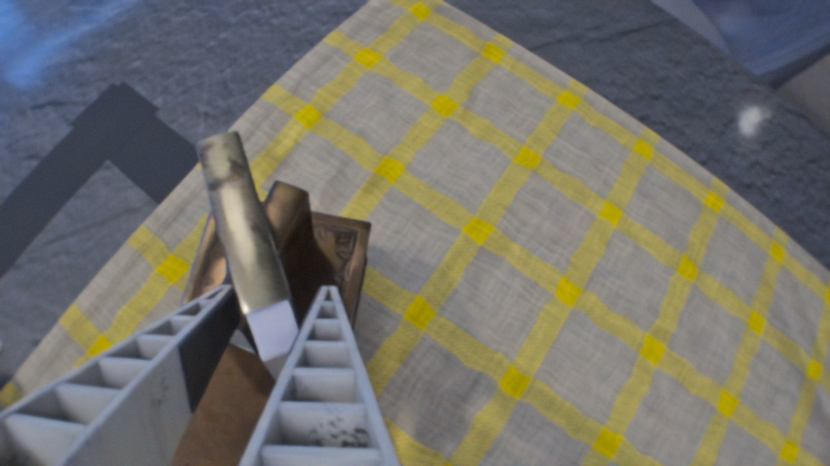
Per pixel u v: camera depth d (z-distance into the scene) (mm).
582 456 240
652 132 324
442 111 309
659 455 243
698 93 347
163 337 117
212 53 310
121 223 260
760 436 252
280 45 317
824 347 278
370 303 259
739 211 309
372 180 286
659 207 302
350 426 90
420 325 254
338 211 276
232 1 329
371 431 85
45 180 263
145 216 263
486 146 303
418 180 289
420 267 268
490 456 236
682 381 260
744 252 298
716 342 272
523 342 260
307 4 334
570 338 263
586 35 353
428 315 257
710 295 283
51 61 296
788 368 270
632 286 279
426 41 330
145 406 95
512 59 333
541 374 254
